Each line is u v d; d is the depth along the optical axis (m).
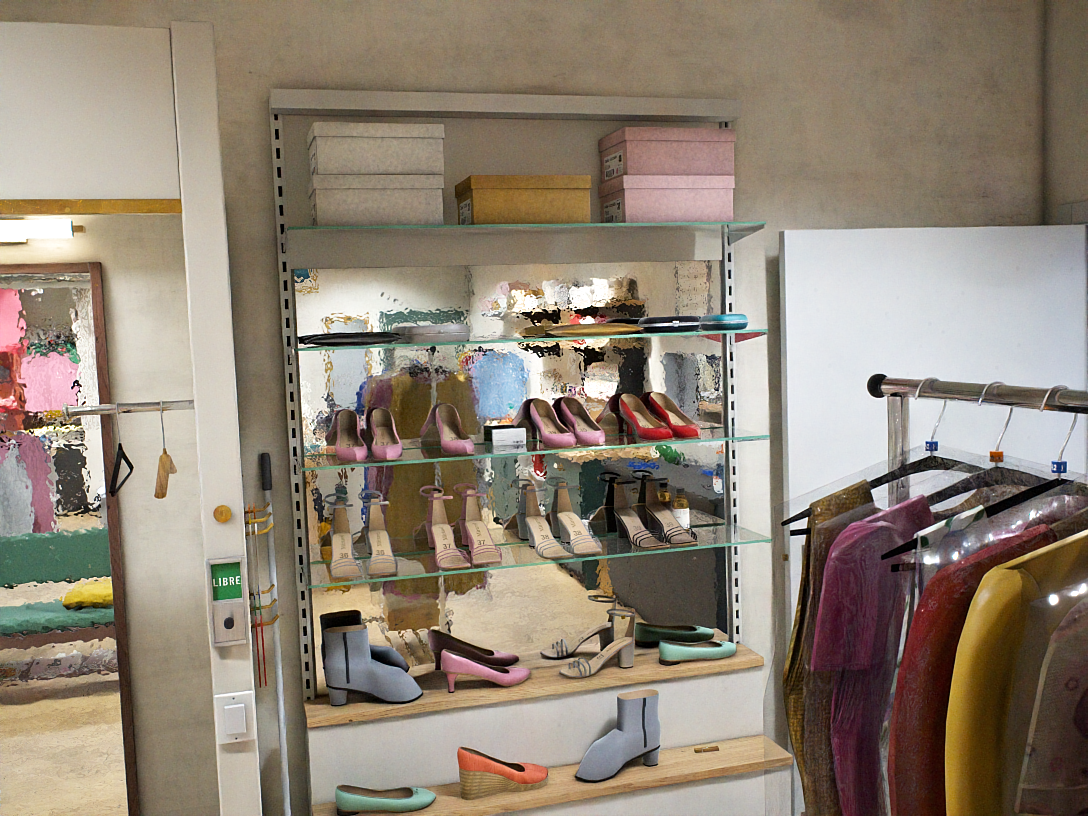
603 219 3.016
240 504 1.670
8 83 1.545
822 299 3.156
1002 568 0.927
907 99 3.344
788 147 3.242
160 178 1.611
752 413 3.271
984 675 0.918
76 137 1.575
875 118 3.318
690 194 2.894
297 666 2.939
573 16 3.028
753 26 3.183
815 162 3.271
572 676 3.014
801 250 3.129
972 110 3.412
